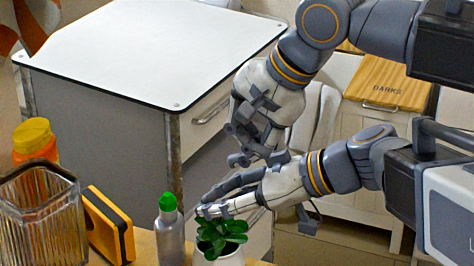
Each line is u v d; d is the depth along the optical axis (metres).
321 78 2.418
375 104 2.073
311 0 0.785
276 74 0.850
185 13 1.730
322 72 2.406
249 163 0.957
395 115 2.081
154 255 1.138
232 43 1.595
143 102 1.387
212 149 1.736
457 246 0.639
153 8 1.755
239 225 1.055
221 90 1.519
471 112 1.872
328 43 0.798
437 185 0.667
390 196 0.801
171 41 1.603
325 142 2.173
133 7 1.760
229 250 1.072
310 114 2.132
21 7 1.048
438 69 0.747
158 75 1.472
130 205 1.580
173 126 1.391
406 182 0.754
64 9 2.745
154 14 1.725
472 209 0.607
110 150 1.528
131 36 1.624
